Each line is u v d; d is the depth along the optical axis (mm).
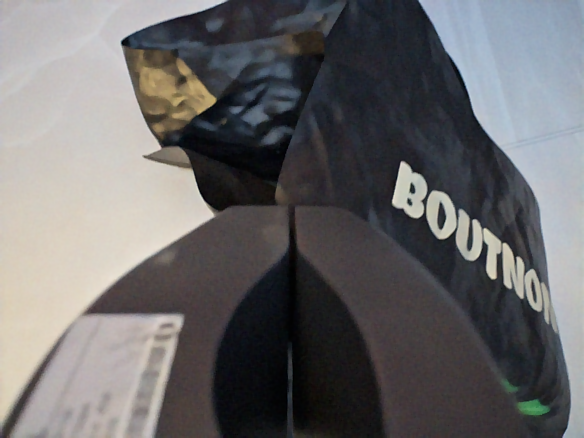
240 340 71
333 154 147
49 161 274
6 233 265
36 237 264
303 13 223
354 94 165
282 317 91
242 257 80
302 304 89
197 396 52
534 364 174
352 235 90
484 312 165
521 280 189
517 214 208
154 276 73
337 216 100
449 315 65
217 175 178
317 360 88
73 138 276
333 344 77
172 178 269
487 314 166
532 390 175
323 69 161
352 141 155
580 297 247
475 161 197
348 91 163
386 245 86
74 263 260
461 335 61
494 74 276
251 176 203
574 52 278
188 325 62
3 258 262
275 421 107
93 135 276
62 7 296
